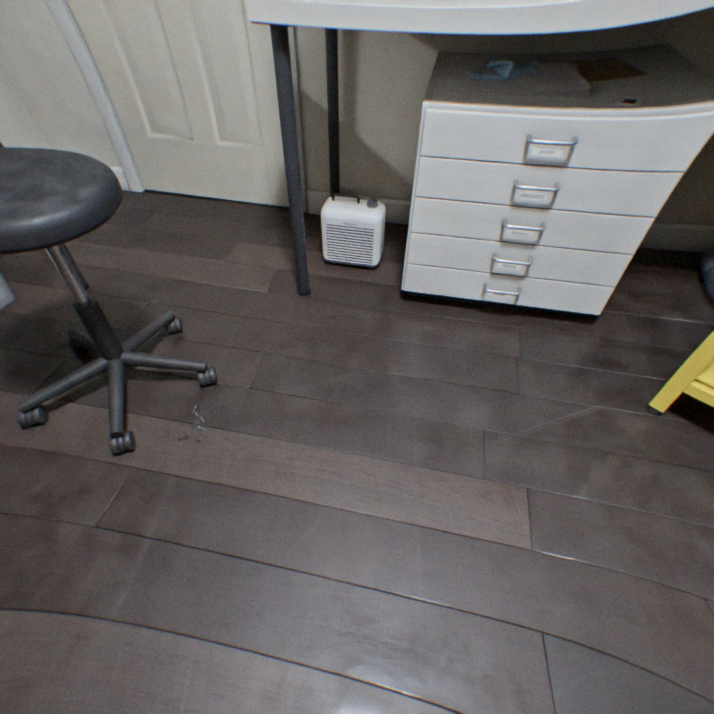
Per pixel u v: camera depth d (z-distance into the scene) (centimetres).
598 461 105.5
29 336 133.8
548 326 139.2
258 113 167.0
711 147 147.6
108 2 155.5
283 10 92.5
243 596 84.3
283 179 182.9
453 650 78.7
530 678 76.7
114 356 111.3
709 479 103.2
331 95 149.3
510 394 119.5
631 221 112.8
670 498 99.5
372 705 73.7
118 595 84.6
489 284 134.0
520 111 102.1
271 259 164.6
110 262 161.5
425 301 147.8
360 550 90.3
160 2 150.4
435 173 113.9
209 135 176.6
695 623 84.1
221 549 90.2
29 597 85.4
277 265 161.9
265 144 174.2
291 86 106.0
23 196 77.5
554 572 88.0
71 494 98.6
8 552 90.9
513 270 129.0
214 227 180.1
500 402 117.6
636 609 84.4
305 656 77.9
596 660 79.0
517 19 86.2
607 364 127.9
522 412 115.3
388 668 76.8
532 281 130.3
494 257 124.9
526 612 83.1
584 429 111.9
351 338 134.6
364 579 86.5
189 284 153.0
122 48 163.4
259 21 94.7
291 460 104.5
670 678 78.8
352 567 88.0
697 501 99.4
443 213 121.0
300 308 144.6
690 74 111.3
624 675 78.2
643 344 133.8
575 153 104.4
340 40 145.0
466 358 129.0
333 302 147.0
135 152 188.8
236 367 125.6
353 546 90.8
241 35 151.2
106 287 151.1
